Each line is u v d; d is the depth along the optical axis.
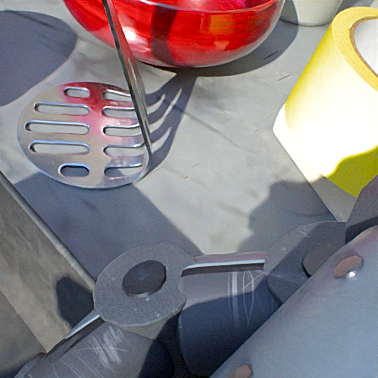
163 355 0.056
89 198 0.204
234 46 0.240
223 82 0.282
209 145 0.243
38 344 0.156
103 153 0.220
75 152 0.219
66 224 0.193
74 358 0.052
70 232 0.191
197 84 0.275
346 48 0.184
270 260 0.056
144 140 0.206
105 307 0.058
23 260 0.154
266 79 0.294
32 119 0.224
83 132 0.229
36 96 0.235
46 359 0.055
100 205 0.203
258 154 0.247
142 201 0.209
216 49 0.236
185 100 0.263
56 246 0.131
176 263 0.061
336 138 0.190
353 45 0.189
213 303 0.054
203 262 0.060
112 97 0.251
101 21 0.229
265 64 0.305
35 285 0.155
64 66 0.259
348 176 0.194
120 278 0.062
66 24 0.285
